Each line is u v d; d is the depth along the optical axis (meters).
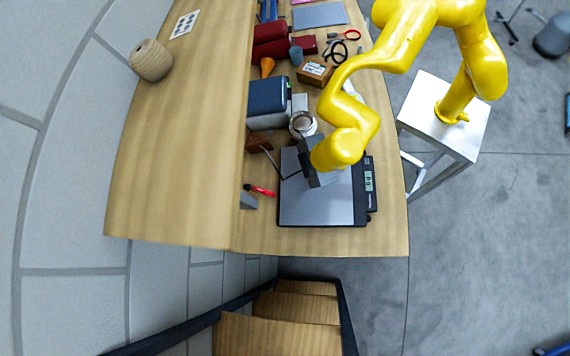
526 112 1.101
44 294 0.230
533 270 0.922
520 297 0.927
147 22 0.414
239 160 0.292
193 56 0.364
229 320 0.684
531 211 1.003
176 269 0.555
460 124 0.620
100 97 0.334
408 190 1.419
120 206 0.341
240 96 0.300
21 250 0.207
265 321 0.645
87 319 0.295
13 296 0.185
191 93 0.338
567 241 0.828
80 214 0.307
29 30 0.182
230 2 0.379
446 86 0.659
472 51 0.327
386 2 0.291
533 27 1.098
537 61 1.073
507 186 1.118
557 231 0.880
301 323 0.609
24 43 0.181
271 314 1.041
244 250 0.803
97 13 0.284
